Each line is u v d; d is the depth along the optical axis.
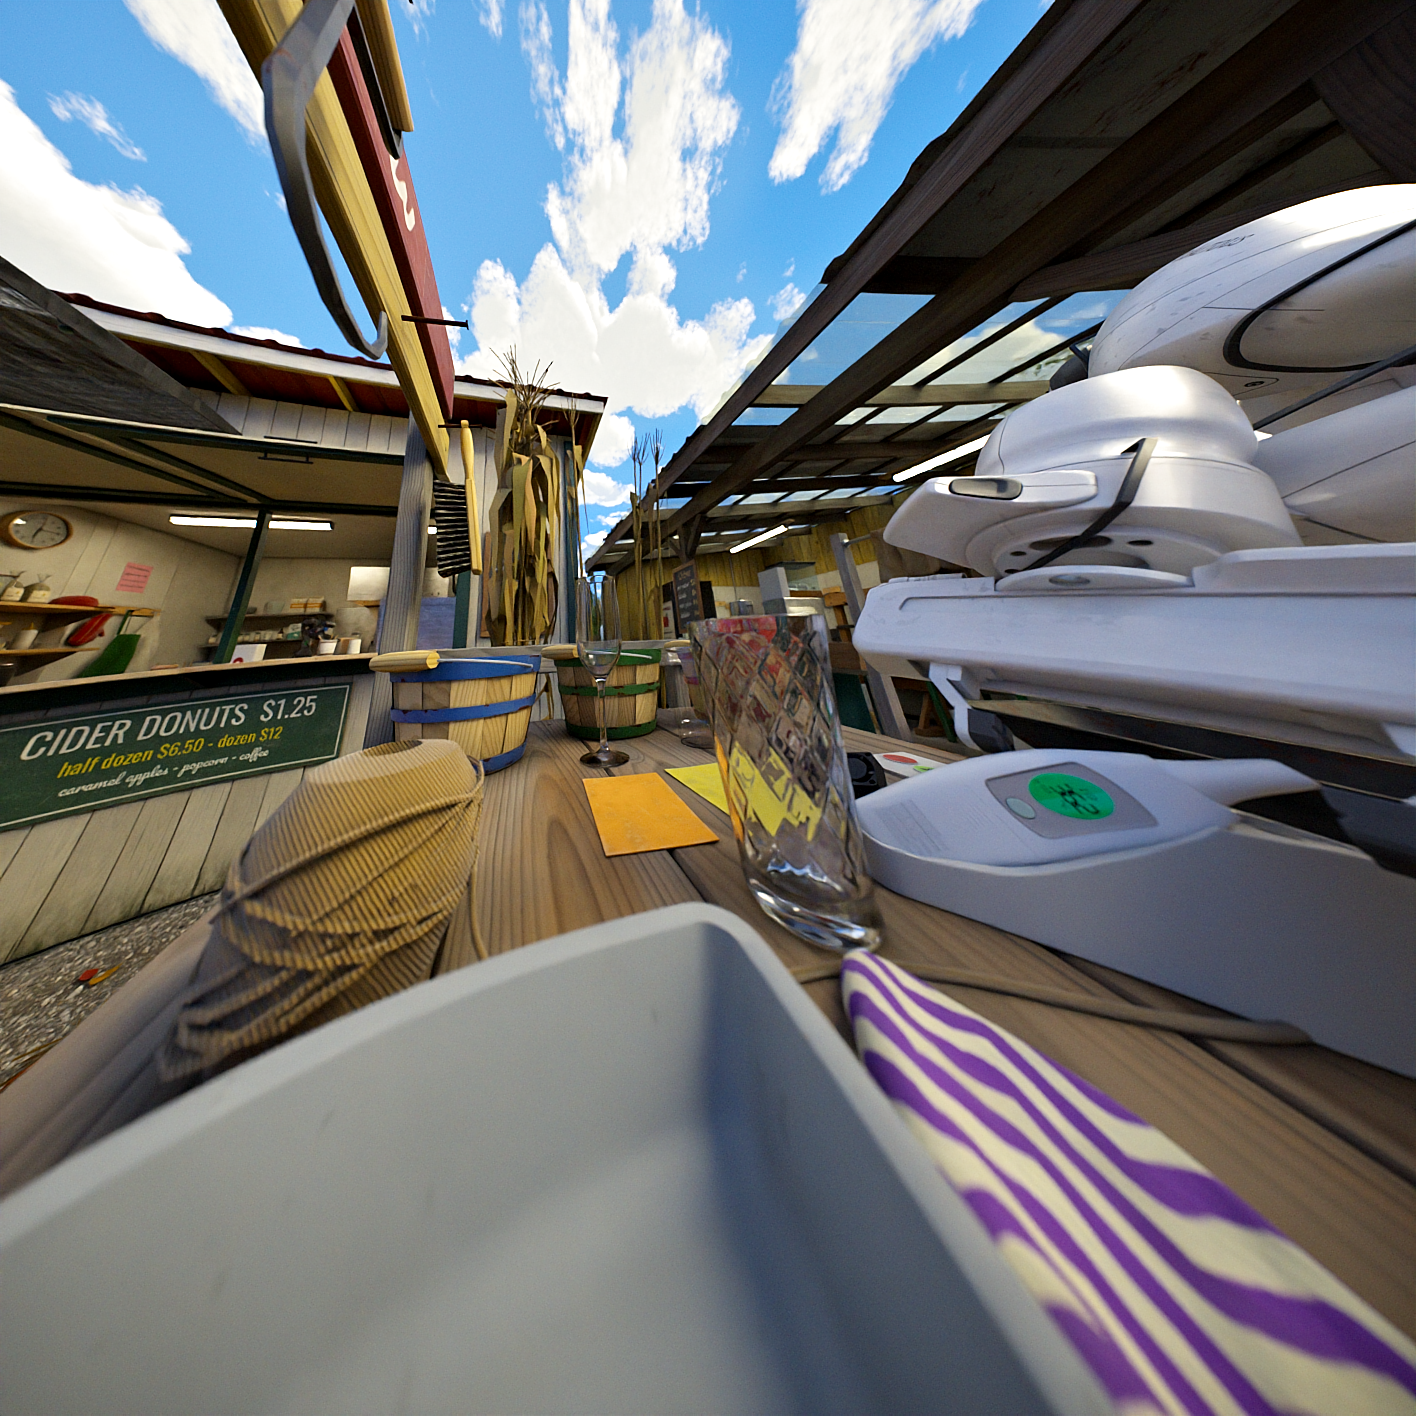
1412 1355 0.106
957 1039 0.131
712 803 0.279
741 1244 0.096
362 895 0.134
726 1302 0.091
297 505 2.287
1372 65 0.967
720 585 6.534
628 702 0.481
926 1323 0.076
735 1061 0.110
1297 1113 0.141
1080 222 1.207
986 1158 0.102
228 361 2.408
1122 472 0.239
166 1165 0.092
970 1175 0.093
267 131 0.148
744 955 0.113
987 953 0.168
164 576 3.973
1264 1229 0.115
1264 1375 0.097
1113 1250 0.103
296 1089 0.096
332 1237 0.091
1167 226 1.690
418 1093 0.099
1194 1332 0.098
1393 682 0.168
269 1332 0.088
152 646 3.833
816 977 0.148
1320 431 0.254
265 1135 0.094
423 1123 0.097
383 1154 0.095
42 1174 0.133
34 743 1.861
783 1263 0.094
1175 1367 0.094
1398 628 0.176
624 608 5.947
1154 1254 0.105
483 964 0.113
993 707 1.968
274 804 1.946
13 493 2.104
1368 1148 0.139
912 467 3.275
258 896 0.134
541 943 0.117
